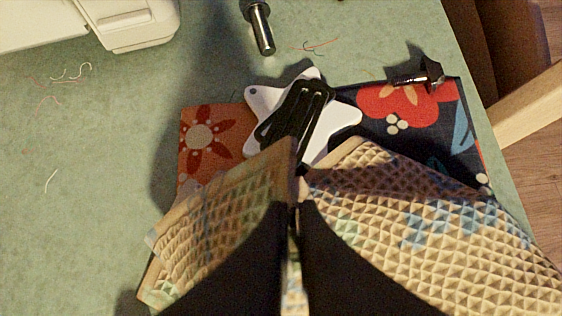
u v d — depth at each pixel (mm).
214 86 278
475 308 175
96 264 228
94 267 227
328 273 61
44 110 281
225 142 253
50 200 249
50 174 257
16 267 231
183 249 158
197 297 56
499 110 272
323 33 292
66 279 225
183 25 307
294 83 256
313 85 251
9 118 281
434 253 184
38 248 235
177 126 266
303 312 142
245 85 276
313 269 64
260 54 288
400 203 196
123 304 217
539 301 172
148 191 246
